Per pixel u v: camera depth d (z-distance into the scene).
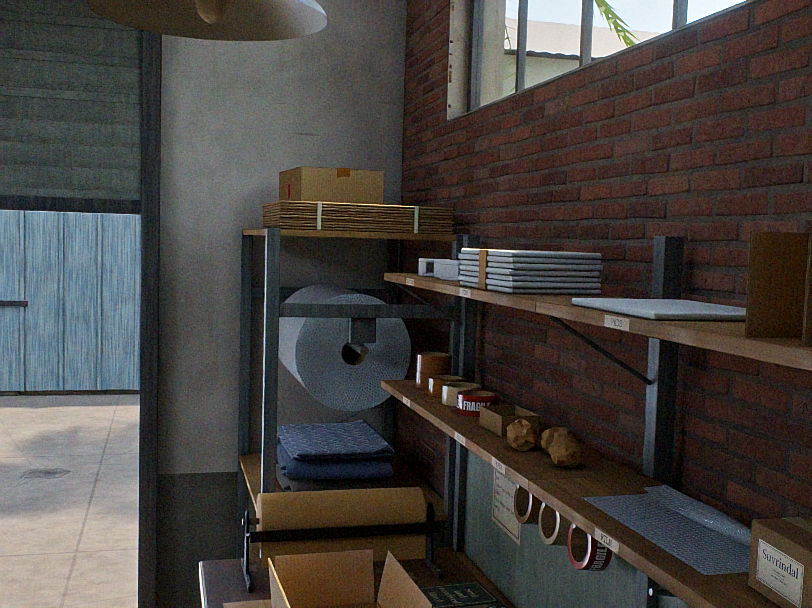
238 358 3.619
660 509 1.469
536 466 1.731
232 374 3.618
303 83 3.599
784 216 1.430
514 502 2.164
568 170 2.193
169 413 3.568
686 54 1.704
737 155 1.544
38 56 3.292
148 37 3.358
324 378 2.919
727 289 1.568
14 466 7.114
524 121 2.465
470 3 3.128
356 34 3.636
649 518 1.420
